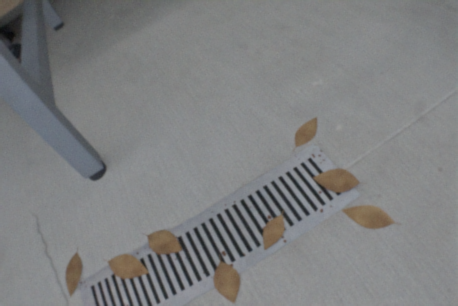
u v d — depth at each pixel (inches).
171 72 32.19
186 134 26.94
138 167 26.37
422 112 22.01
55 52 43.16
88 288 21.35
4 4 45.76
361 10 30.29
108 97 32.87
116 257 22.12
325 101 25.01
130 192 25.17
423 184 19.13
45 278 22.75
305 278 18.21
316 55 28.15
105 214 24.64
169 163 25.72
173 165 25.50
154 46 35.87
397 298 16.02
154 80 32.22
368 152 21.62
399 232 18.01
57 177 28.46
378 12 29.51
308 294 17.64
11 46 46.35
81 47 41.32
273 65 28.82
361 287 16.98
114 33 40.65
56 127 21.70
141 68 34.09
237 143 25.02
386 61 25.65
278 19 32.65
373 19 29.08
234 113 26.81
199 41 33.97
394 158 20.74
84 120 31.92
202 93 29.19
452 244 16.57
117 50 37.81
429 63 24.32
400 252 17.36
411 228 17.90
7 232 26.49
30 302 21.86
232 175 23.55
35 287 22.51
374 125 22.59
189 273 20.22
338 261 18.20
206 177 24.05
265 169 23.09
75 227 24.72
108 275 21.56
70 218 25.37
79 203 25.99
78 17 47.95
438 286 15.60
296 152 23.17
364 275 17.30
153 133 28.05
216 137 25.90
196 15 37.33
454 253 16.25
